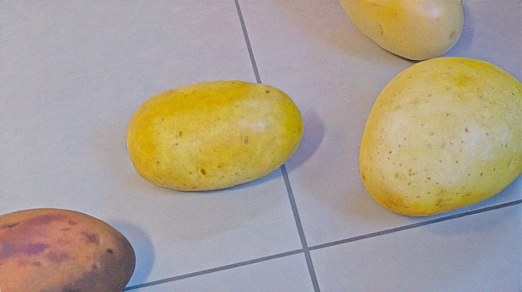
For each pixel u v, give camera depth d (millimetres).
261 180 455
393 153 379
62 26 614
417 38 482
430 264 393
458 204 387
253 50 551
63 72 567
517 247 392
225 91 433
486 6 549
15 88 561
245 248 419
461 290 379
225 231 430
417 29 478
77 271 370
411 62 515
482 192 385
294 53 542
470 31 531
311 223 425
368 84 505
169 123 429
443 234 406
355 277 394
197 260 418
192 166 427
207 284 405
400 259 398
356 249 407
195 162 426
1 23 632
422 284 385
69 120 524
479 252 394
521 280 378
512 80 399
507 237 398
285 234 422
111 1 631
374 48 532
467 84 386
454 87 385
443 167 374
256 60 542
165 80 541
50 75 567
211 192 454
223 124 422
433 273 389
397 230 412
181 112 430
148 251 428
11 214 381
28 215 380
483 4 552
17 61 587
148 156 432
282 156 432
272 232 424
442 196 380
